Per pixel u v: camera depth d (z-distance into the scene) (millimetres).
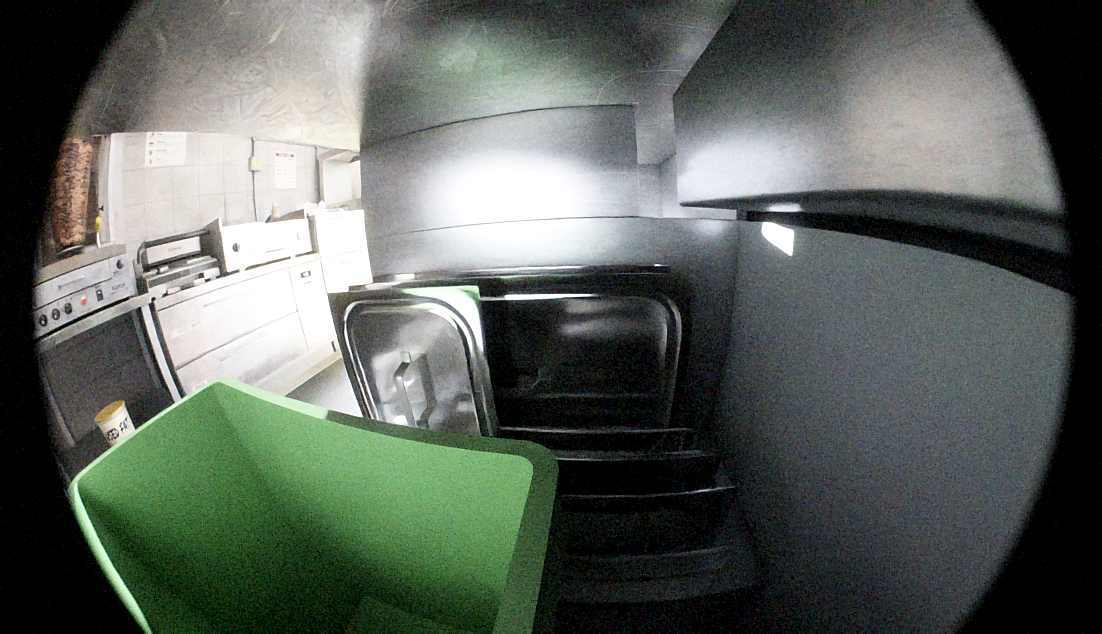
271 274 1101
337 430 155
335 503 189
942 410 76
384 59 184
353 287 421
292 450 177
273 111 192
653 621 254
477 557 176
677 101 301
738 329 416
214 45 62
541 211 431
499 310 408
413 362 396
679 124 311
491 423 401
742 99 158
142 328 581
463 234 455
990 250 95
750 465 335
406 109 312
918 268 104
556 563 109
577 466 286
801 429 238
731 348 440
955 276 72
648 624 260
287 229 1225
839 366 192
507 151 408
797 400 253
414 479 155
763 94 131
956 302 72
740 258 402
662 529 253
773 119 129
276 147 1447
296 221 1284
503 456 139
